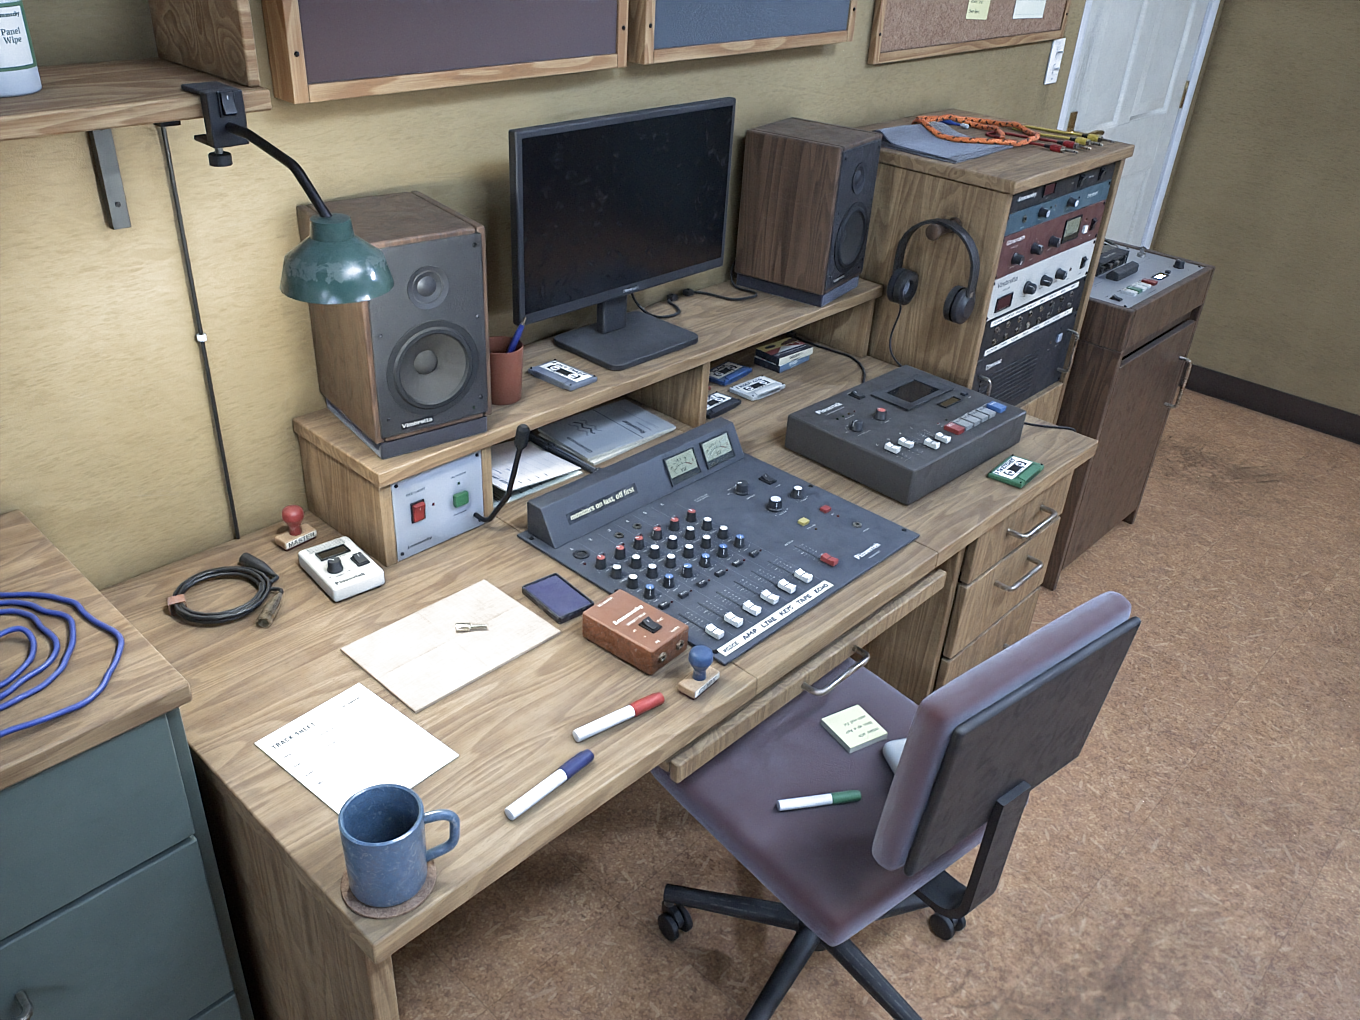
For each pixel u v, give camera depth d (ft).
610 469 5.741
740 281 7.336
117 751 3.611
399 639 4.732
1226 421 12.978
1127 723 8.192
